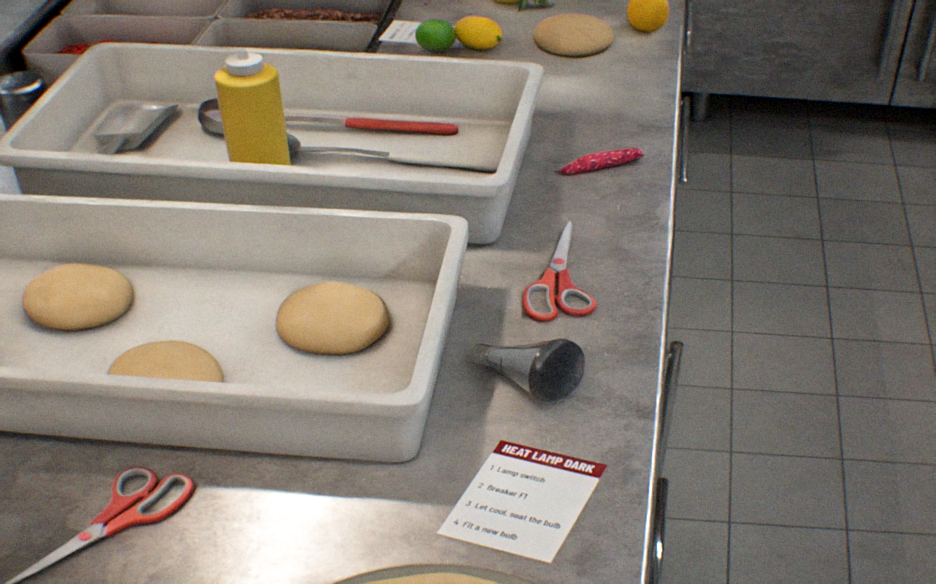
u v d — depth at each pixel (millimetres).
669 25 2075
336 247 1471
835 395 2593
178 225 1471
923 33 3110
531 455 1281
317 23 2136
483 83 1752
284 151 1621
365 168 1704
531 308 1457
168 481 1242
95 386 1212
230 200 1573
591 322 1454
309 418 1232
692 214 3125
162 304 1471
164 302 1474
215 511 1223
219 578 1155
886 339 2735
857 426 2518
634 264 1542
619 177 1699
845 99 3290
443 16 2105
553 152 1751
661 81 1916
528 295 1477
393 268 1487
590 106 1854
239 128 1568
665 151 1752
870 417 2538
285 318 1398
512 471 1263
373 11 2286
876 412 2550
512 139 1566
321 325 1377
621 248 1569
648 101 1866
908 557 2239
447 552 1181
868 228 3074
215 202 1579
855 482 2394
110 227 1484
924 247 3010
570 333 1438
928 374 2641
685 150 2077
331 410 1200
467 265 1543
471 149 1741
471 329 1445
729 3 3121
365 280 1502
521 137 1572
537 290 1498
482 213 1533
